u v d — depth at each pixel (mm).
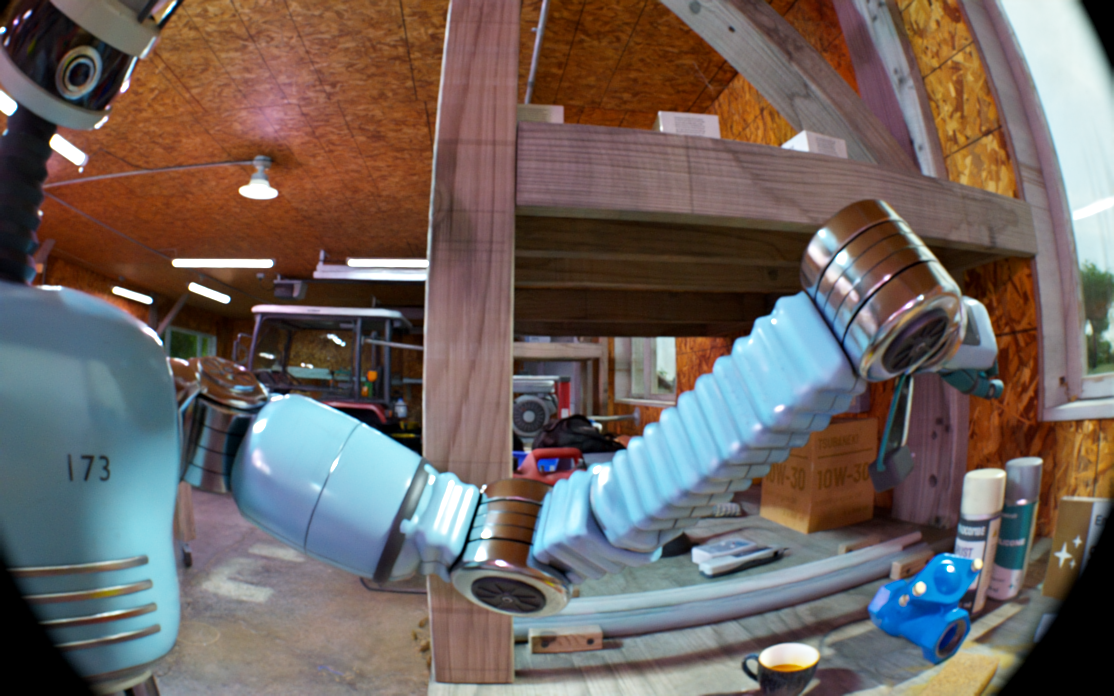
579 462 1050
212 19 1551
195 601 2206
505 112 602
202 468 363
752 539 1039
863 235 223
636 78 2168
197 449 359
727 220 625
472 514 402
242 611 2263
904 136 1041
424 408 540
